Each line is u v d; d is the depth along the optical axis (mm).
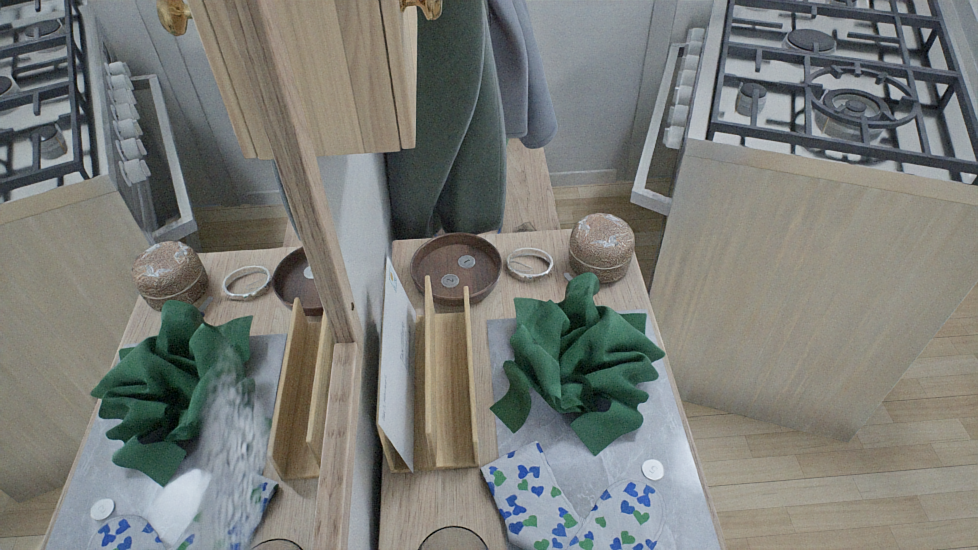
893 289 1312
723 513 1604
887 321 1377
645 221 2338
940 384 1839
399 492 699
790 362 1563
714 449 1722
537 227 1663
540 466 699
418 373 795
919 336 1377
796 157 1175
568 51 2088
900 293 1314
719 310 1515
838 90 1296
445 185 1037
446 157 950
